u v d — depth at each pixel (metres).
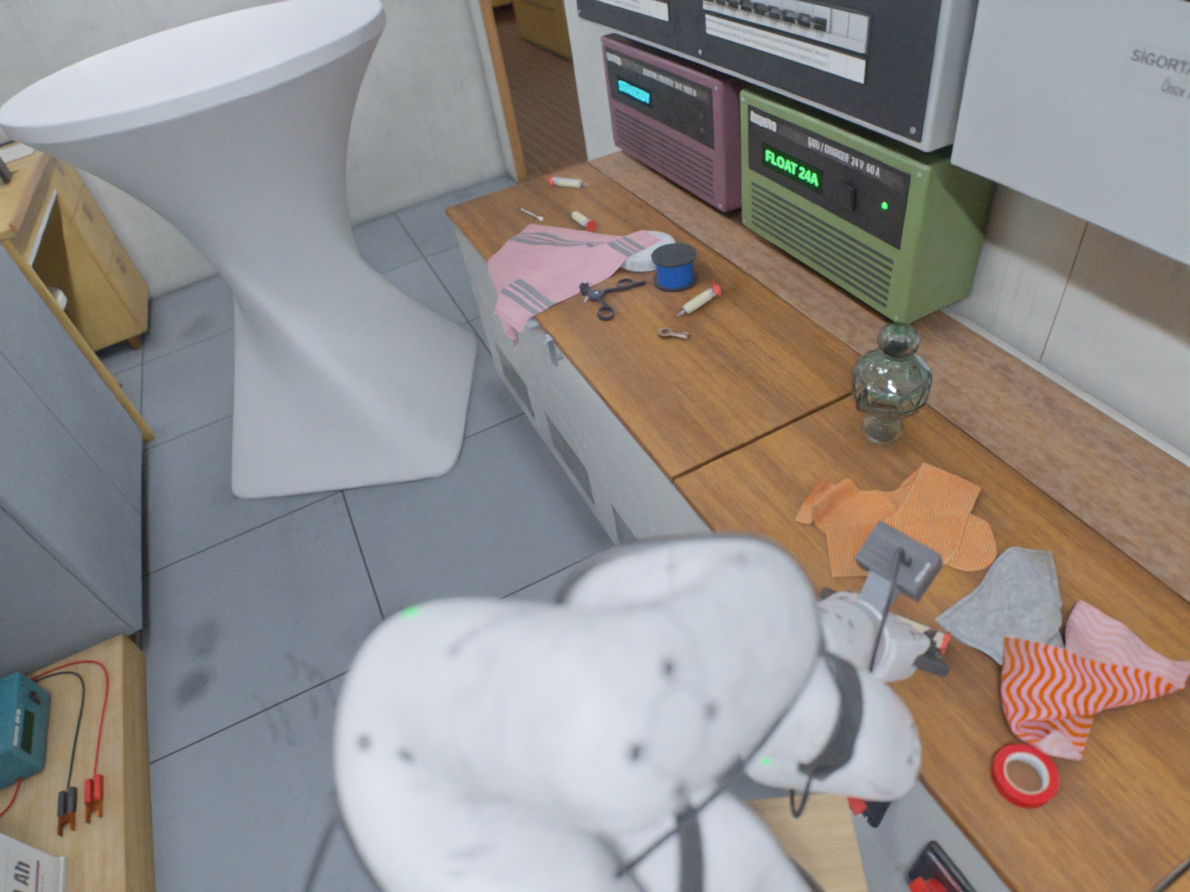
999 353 1.155
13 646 1.486
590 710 0.243
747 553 0.349
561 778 0.242
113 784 1.330
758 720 0.313
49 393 1.664
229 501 2.027
